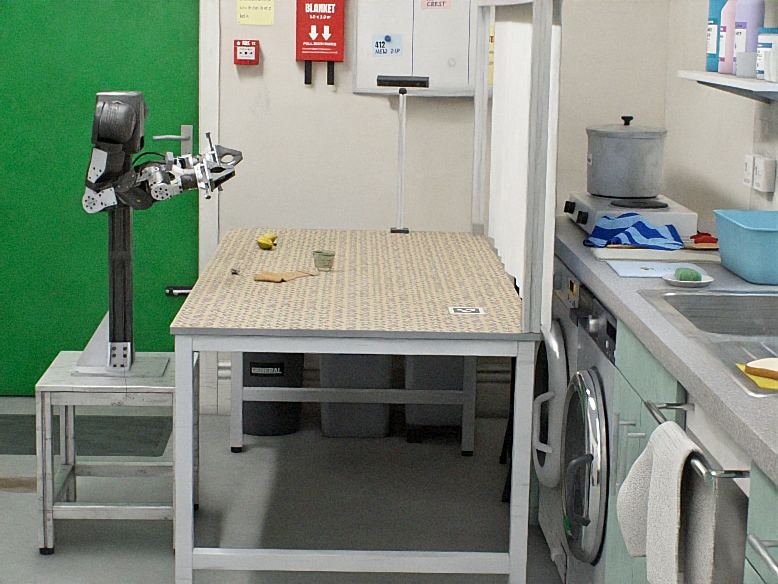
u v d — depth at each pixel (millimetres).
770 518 2184
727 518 2829
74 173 5974
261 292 4102
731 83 3879
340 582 4195
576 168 5829
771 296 3313
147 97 5935
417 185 5819
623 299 3227
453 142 5797
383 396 5386
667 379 2863
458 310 3910
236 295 4051
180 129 5960
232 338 3649
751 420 2264
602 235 4026
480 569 3754
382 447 5518
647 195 4325
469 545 4512
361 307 3923
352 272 4453
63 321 6067
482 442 5612
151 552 4393
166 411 5946
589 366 3809
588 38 5751
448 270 4525
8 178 5968
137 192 4178
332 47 5679
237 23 5696
